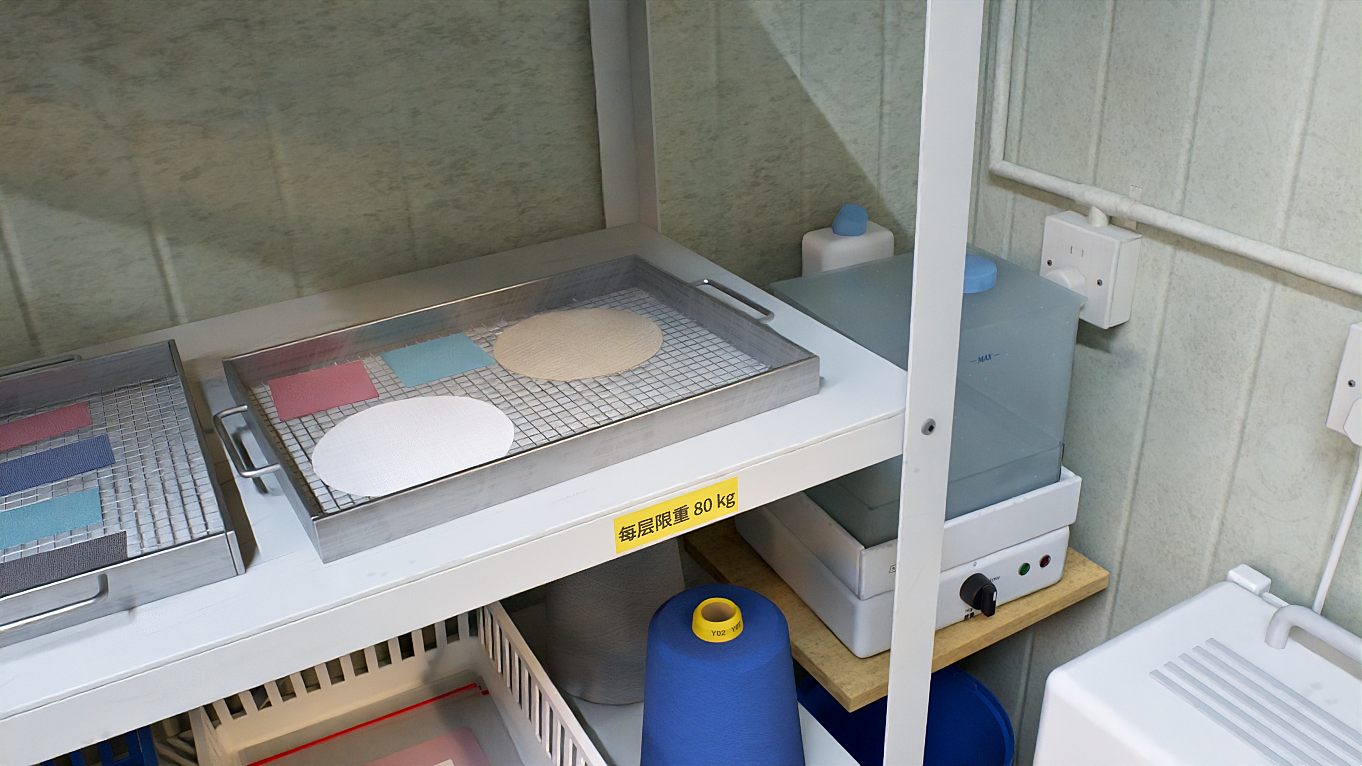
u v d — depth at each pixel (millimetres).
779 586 1075
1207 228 888
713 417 622
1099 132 975
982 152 1110
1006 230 1110
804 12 992
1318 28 775
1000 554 990
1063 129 1010
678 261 868
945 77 557
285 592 507
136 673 464
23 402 680
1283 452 893
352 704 942
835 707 1313
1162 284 958
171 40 745
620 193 942
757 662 752
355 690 941
